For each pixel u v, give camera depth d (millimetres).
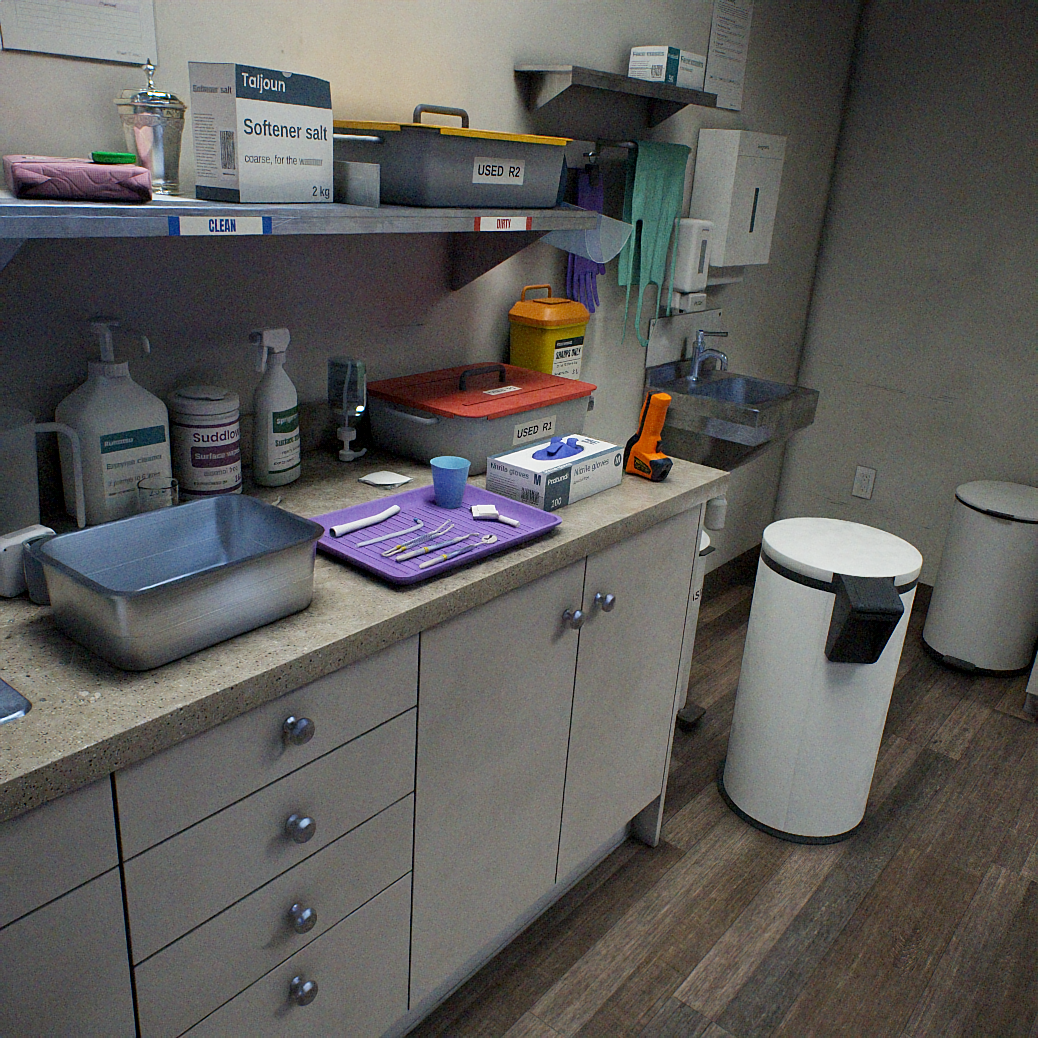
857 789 2218
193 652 1065
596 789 1865
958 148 3074
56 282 1368
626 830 2196
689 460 2726
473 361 2121
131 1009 1080
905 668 3080
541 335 2084
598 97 2212
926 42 3061
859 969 1890
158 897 1066
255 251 1610
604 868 2109
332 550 1320
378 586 1264
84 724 928
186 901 1101
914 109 3128
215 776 1083
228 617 1087
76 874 973
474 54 1875
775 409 2597
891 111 3172
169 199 1254
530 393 1844
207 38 1445
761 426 2556
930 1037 1751
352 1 1626
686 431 2678
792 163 3074
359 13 1643
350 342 1827
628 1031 1718
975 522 2968
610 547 1648
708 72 2539
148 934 1070
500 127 1987
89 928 1004
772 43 2766
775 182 2747
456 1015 1725
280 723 1141
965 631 3055
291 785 1185
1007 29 2916
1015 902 2099
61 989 998
